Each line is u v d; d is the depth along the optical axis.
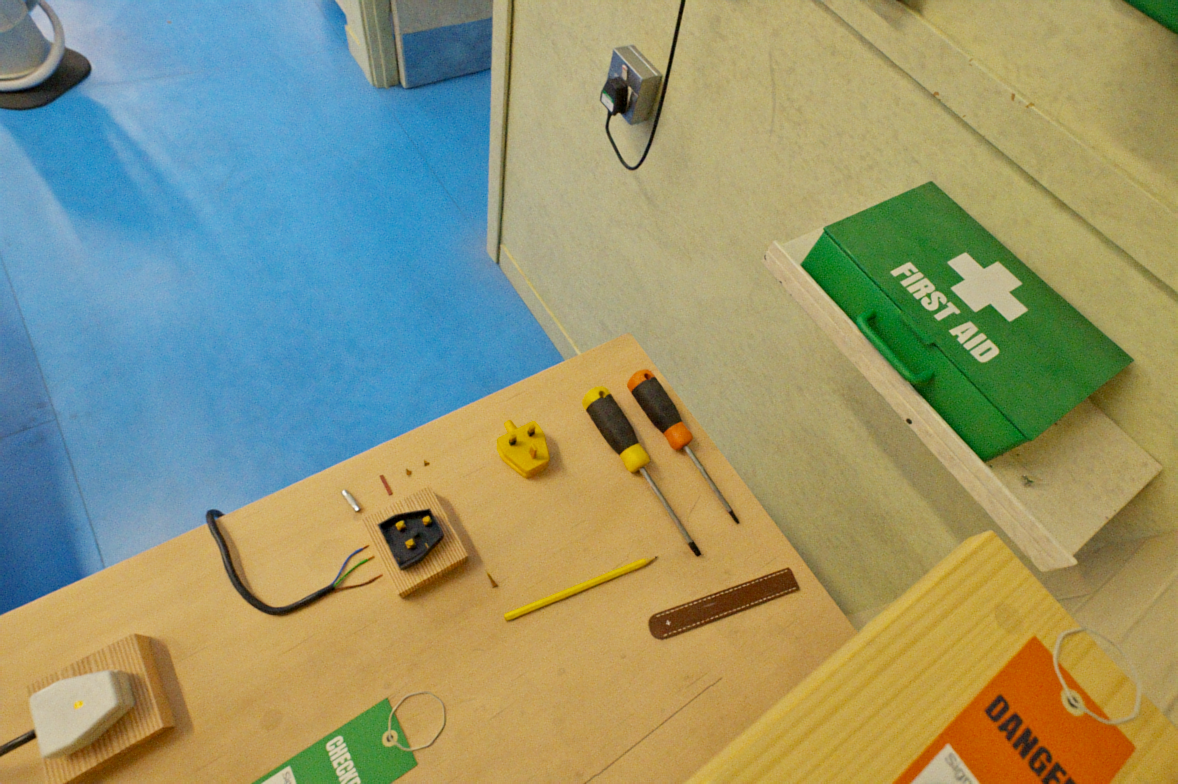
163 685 0.481
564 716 0.521
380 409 1.594
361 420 1.570
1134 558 0.608
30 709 0.442
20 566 1.276
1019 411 0.512
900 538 0.940
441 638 0.533
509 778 0.491
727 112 0.868
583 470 0.637
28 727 0.455
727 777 0.254
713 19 0.820
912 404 0.574
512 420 0.651
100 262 1.658
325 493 0.577
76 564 1.295
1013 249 0.626
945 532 0.860
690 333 1.187
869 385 0.863
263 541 0.546
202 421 1.493
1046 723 0.289
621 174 1.154
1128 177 0.521
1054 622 0.317
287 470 1.472
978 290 0.579
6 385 1.453
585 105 1.156
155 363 1.545
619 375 0.703
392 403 1.609
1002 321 0.564
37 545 1.300
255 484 1.442
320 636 0.517
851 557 1.061
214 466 1.445
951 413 0.554
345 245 1.836
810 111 0.755
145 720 0.450
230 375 1.565
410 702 0.505
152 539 1.343
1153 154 0.508
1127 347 0.580
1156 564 0.569
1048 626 0.315
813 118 0.756
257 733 0.476
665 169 1.038
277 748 0.474
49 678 0.453
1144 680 0.424
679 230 1.078
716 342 1.128
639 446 0.638
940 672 0.293
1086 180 0.543
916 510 0.888
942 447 0.566
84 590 0.503
